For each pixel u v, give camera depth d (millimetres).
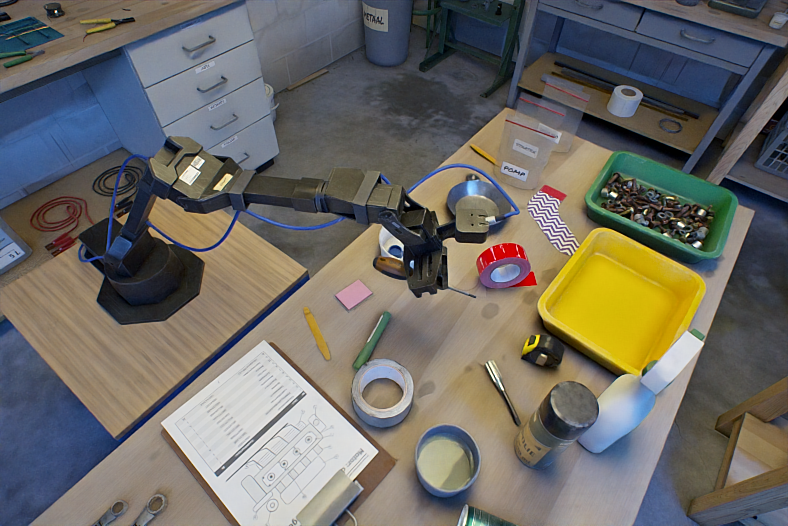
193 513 658
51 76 1417
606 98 2617
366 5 2844
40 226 1899
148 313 904
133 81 1637
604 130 2721
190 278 961
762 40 1841
